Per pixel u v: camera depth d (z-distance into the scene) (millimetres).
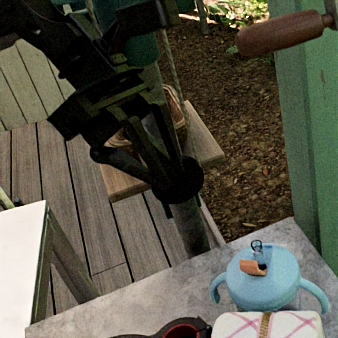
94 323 565
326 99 585
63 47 408
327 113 598
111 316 572
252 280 467
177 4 593
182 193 665
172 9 421
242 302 469
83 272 1027
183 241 755
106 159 419
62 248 942
